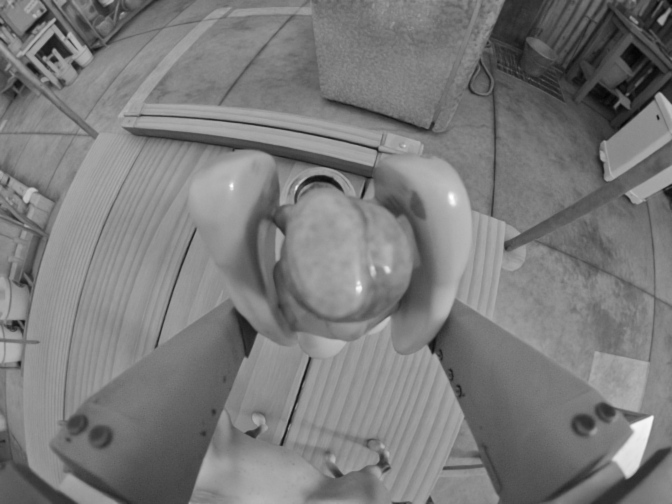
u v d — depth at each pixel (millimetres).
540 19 1049
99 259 243
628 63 846
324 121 233
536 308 928
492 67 1302
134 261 240
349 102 1148
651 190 843
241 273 55
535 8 992
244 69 1327
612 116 1238
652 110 610
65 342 216
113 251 244
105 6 1512
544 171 1093
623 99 965
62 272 241
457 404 197
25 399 187
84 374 206
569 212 594
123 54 1601
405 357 211
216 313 68
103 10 1526
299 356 214
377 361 211
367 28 724
